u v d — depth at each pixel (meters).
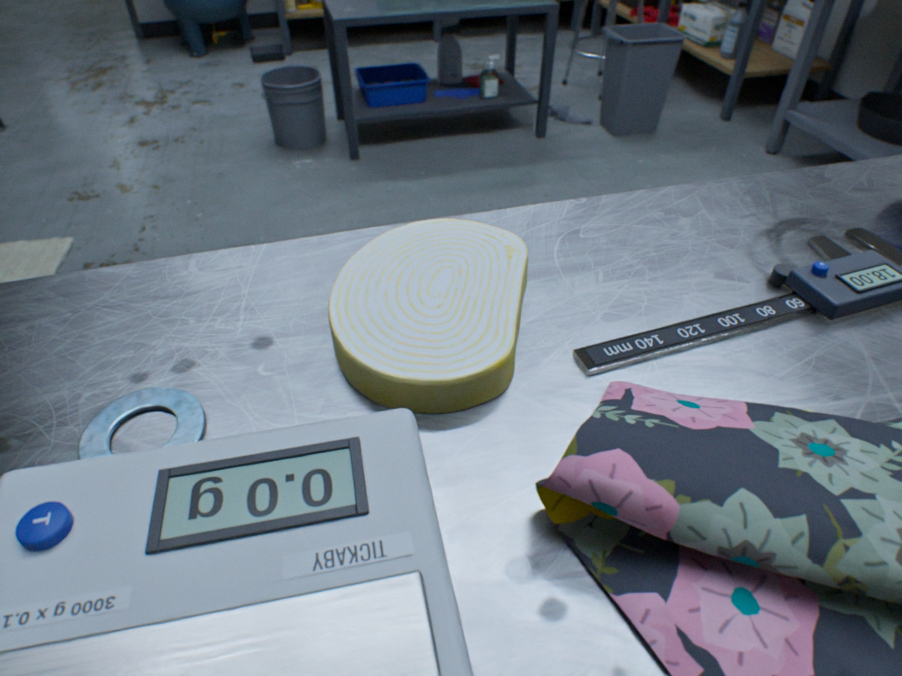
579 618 0.195
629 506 0.192
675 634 0.185
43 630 0.166
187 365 0.283
